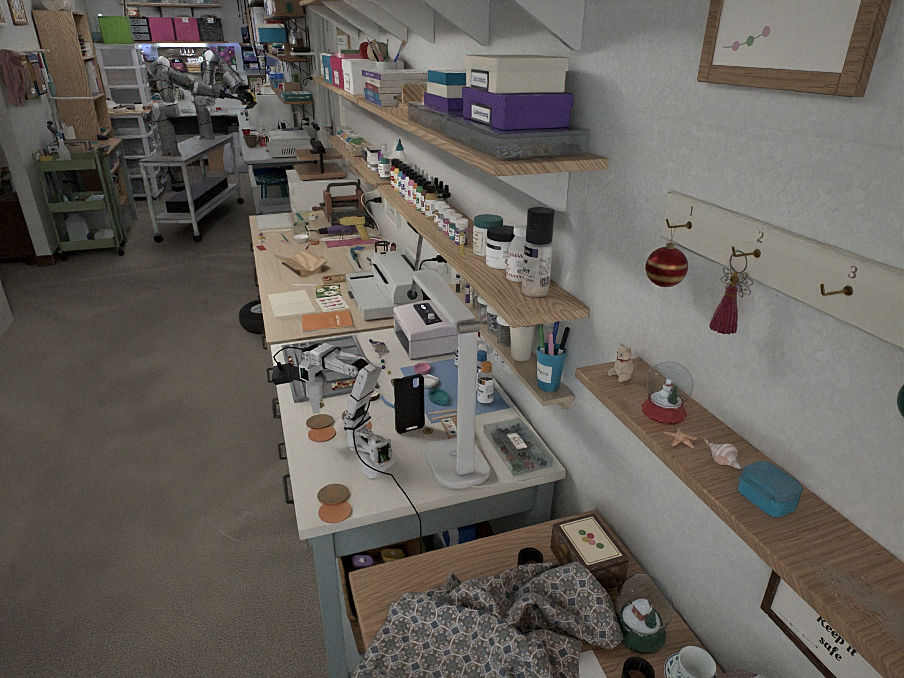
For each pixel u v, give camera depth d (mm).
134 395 3027
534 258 1195
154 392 3054
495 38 1437
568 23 1067
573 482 1368
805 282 695
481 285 1293
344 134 3047
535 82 1051
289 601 1937
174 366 3293
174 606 1916
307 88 5114
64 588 1974
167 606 1916
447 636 968
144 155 6329
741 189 787
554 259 1307
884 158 607
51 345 3501
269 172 5888
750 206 777
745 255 739
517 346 1415
